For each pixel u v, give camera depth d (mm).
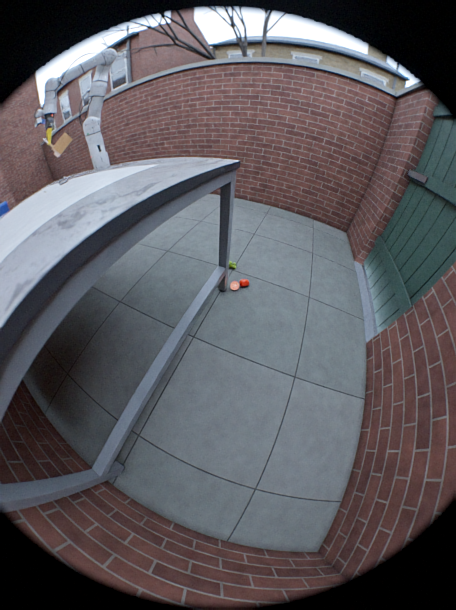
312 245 1565
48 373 738
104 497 351
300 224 1823
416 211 638
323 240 1653
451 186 275
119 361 849
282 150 1454
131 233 283
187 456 606
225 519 423
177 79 960
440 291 402
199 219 1751
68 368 782
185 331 738
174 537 296
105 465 389
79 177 621
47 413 598
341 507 384
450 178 270
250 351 922
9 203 1650
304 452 609
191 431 677
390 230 981
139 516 346
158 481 519
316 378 830
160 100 1232
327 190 1591
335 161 1283
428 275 548
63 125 1490
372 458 444
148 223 313
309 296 1165
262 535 359
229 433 678
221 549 283
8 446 201
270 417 722
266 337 973
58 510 152
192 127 1521
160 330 975
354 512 302
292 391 794
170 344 694
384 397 588
